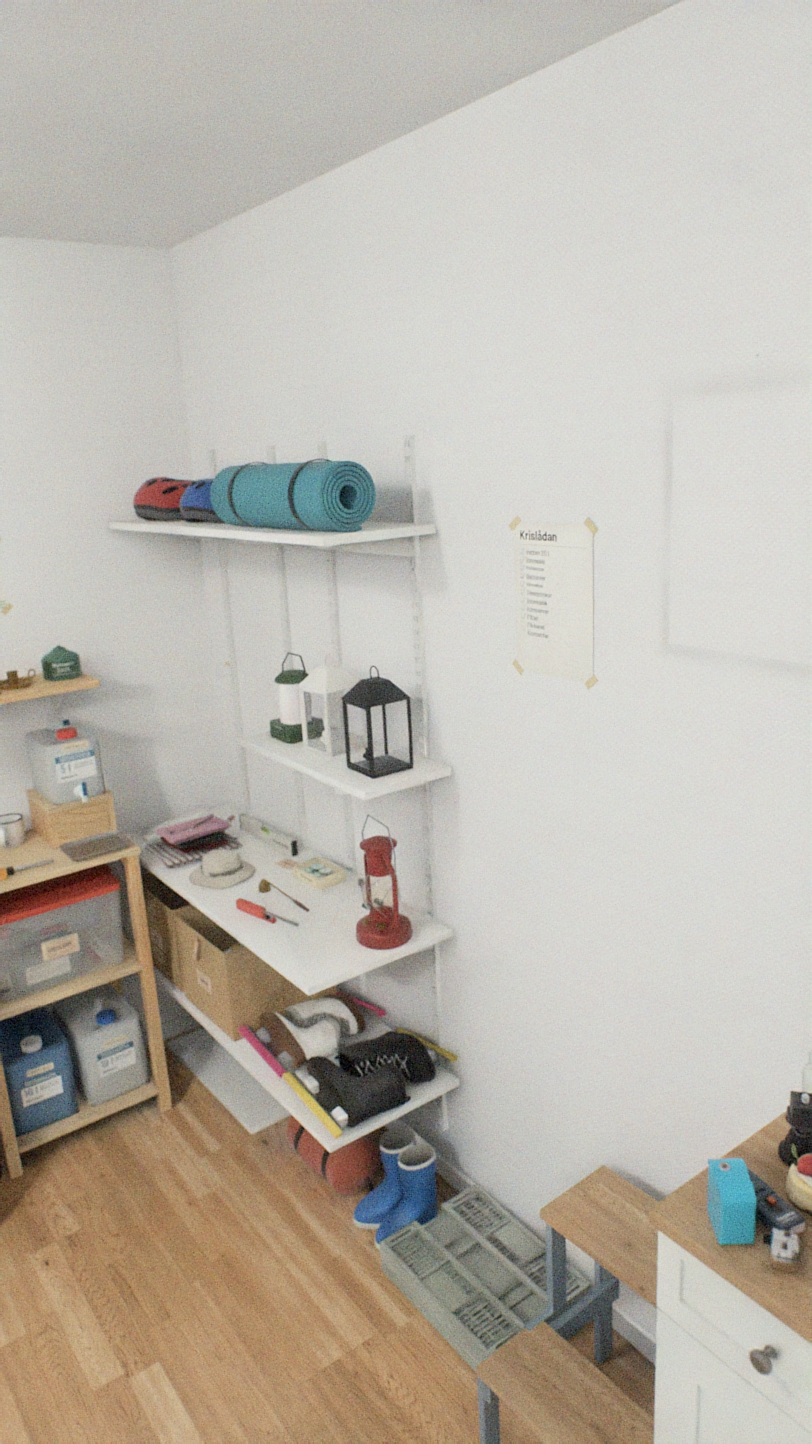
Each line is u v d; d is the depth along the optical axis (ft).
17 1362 7.116
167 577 10.059
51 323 8.958
